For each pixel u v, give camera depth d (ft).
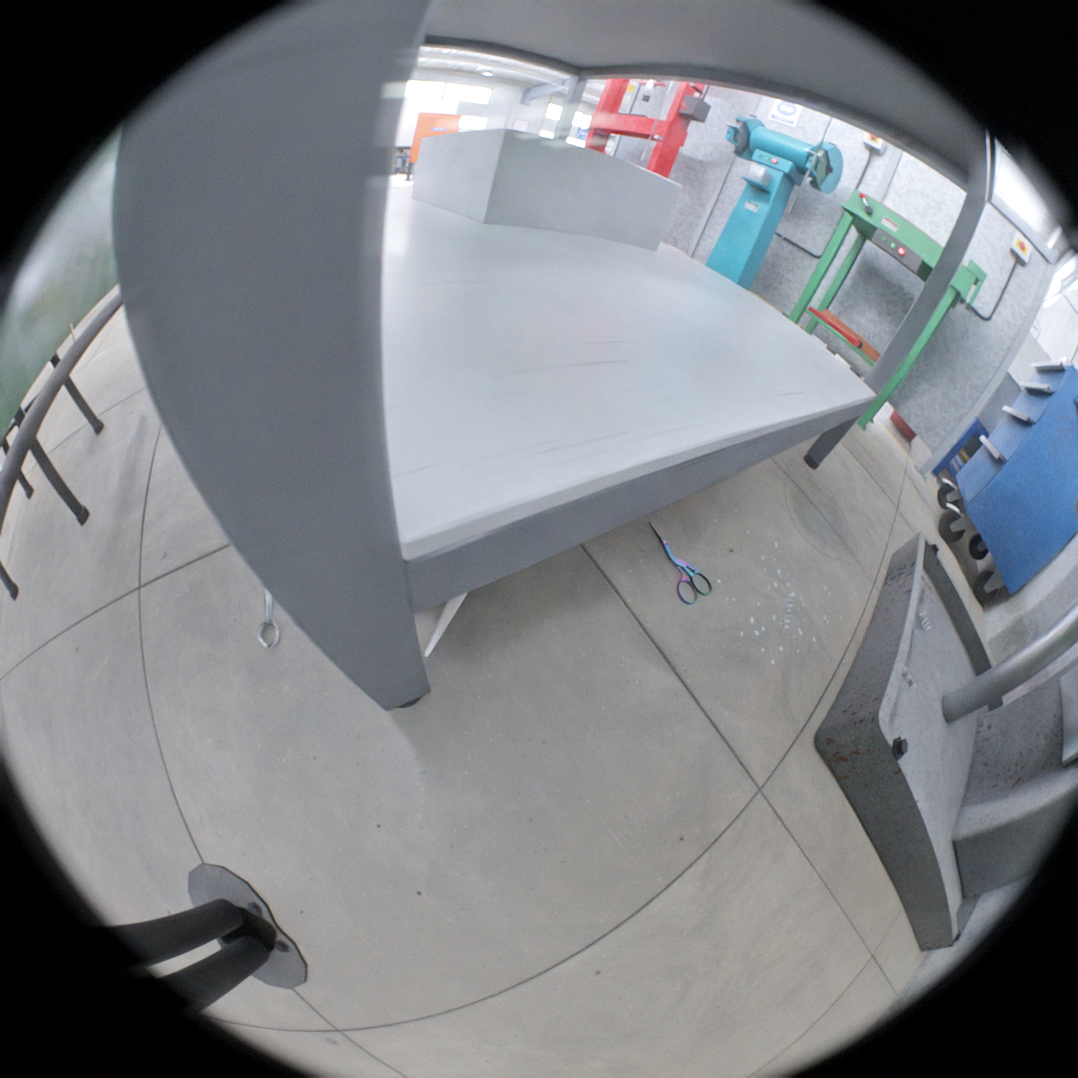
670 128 3.422
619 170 1.323
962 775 0.830
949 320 2.400
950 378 2.789
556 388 0.537
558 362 0.589
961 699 0.972
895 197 1.989
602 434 0.495
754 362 0.929
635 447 0.497
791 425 0.828
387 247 0.883
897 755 0.723
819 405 0.920
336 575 0.306
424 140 1.433
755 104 2.522
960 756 0.910
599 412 0.526
